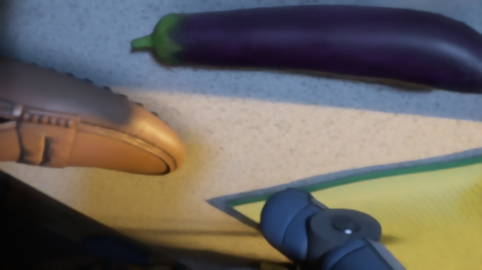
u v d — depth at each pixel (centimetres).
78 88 45.6
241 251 82.5
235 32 35.0
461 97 42.8
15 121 43.9
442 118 45.6
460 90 33.4
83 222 305.3
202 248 83.9
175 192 66.9
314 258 15.0
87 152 47.7
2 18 42.2
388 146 50.8
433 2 34.5
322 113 47.7
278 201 16.6
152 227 79.0
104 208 75.4
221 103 48.6
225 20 35.3
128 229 81.5
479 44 32.2
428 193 56.9
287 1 36.7
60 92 44.9
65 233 329.0
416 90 42.9
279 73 43.7
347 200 60.8
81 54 45.1
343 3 36.0
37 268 520.1
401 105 44.9
